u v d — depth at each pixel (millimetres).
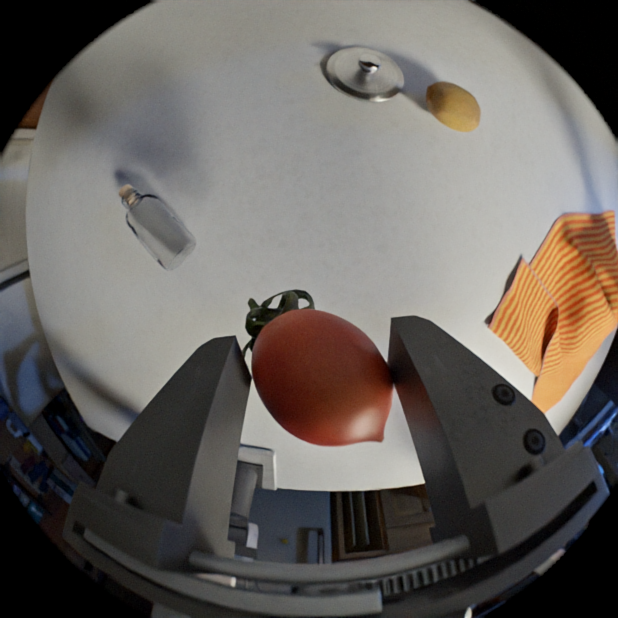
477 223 188
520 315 216
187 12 75
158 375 265
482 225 189
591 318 164
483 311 225
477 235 193
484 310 224
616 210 134
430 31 96
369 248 203
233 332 237
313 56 128
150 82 124
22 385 464
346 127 161
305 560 626
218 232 198
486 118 140
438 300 221
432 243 199
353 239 201
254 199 188
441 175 173
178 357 252
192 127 156
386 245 202
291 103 152
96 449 1180
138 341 246
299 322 92
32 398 522
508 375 264
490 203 179
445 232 195
